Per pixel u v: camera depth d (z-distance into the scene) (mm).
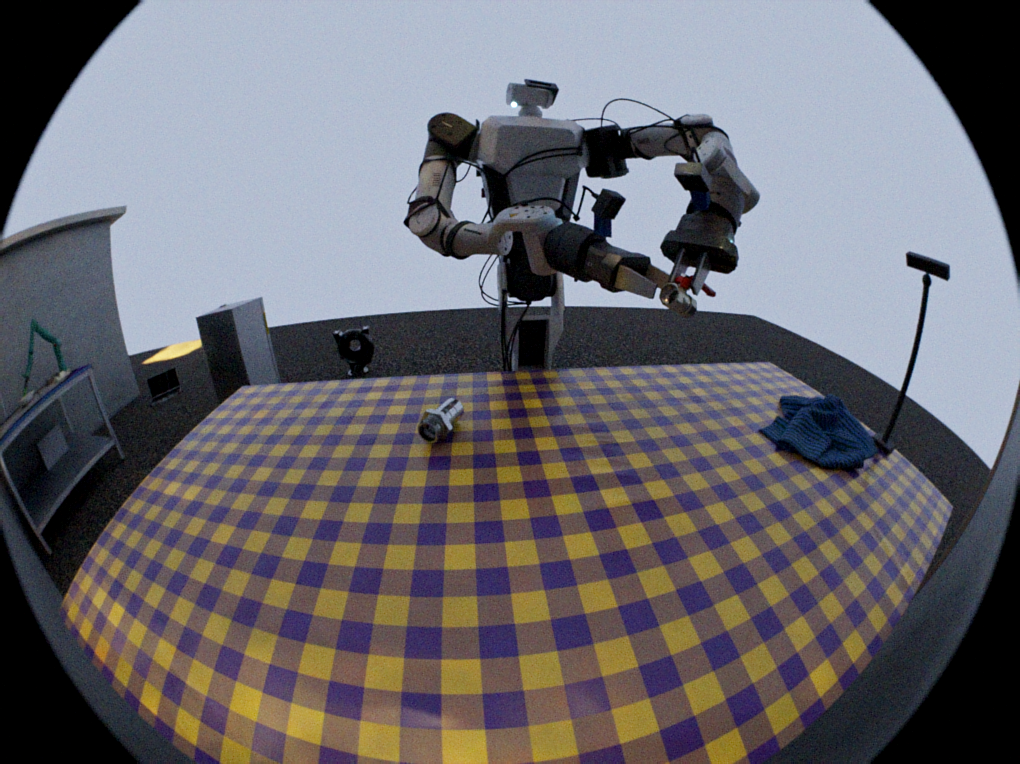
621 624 210
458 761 109
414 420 521
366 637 197
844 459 319
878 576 139
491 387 632
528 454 438
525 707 151
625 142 630
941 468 771
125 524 203
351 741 109
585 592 244
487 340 3625
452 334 3876
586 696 156
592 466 409
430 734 128
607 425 499
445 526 321
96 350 1535
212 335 1856
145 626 106
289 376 2787
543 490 372
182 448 396
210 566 216
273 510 314
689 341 3679
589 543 296
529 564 277
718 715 111
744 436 444
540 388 626
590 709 145
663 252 434
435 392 615
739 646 161
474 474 401
